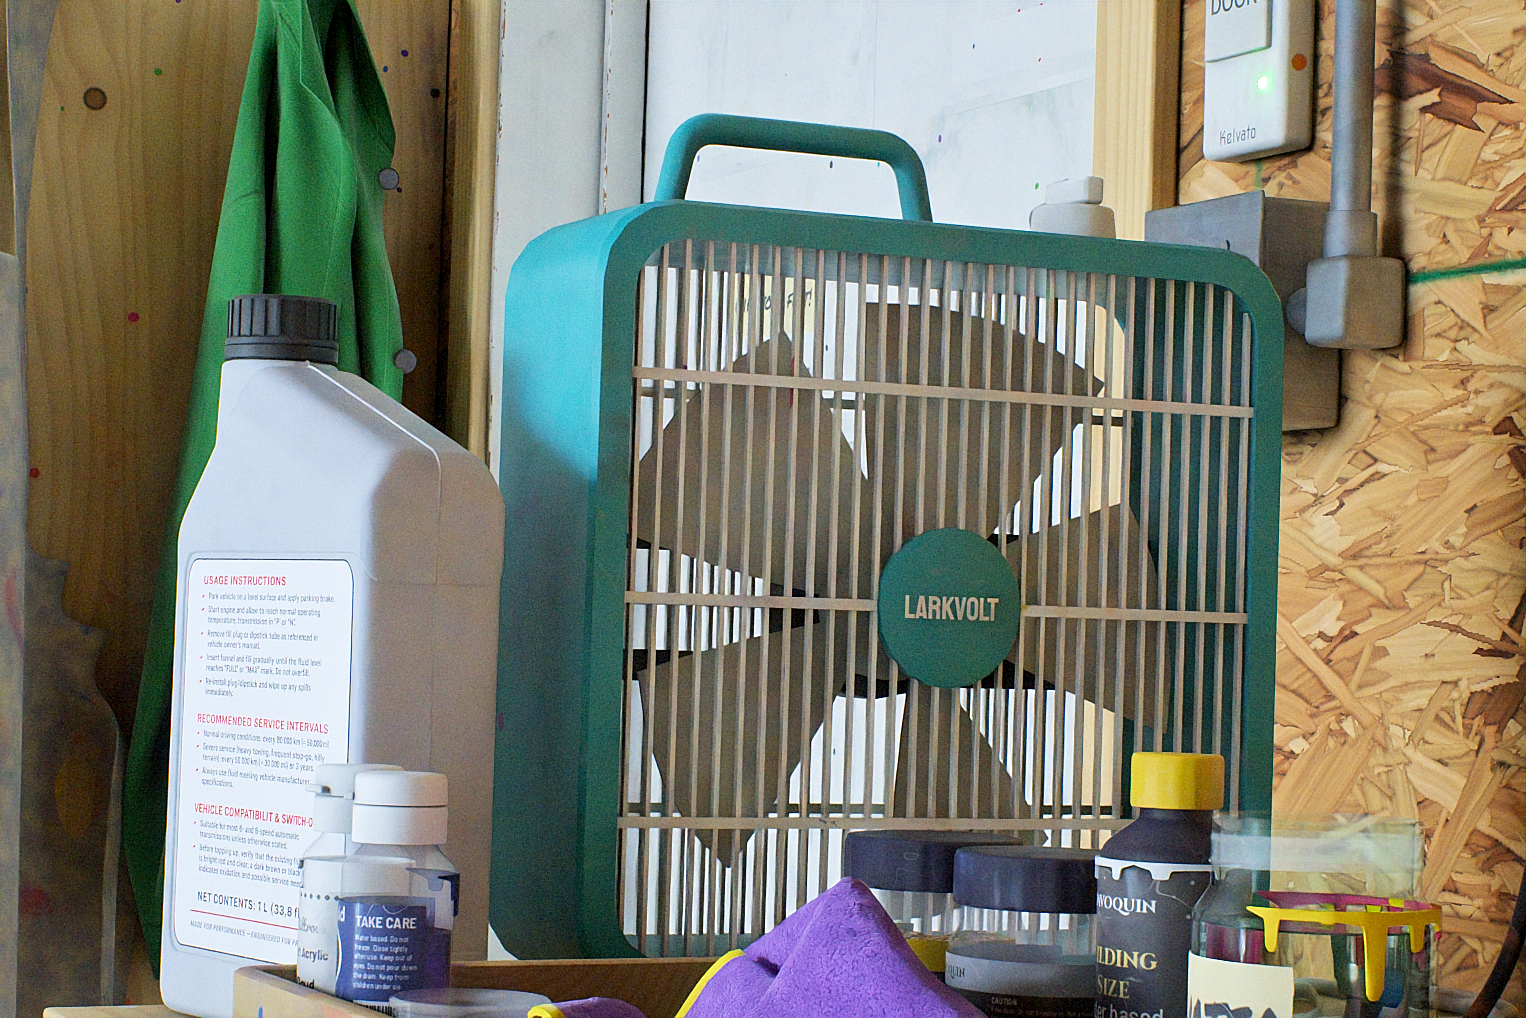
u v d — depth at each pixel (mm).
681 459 1175
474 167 2541
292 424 1149
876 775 2171
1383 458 1482
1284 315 1501
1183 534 1262
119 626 2536
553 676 1182
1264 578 1274
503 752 1225
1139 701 1253
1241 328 1284
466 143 2560
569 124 2559
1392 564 1473
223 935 1165
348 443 1124
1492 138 1420
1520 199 1401
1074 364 1272
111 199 2539
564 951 1173
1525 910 1141
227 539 1174
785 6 2342
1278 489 1278
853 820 1200
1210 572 1299
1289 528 1548
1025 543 1233
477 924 1129
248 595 1162
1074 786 1242
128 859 2479
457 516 1123
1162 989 965
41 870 2503
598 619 1157
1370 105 1472
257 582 1157
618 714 1160
